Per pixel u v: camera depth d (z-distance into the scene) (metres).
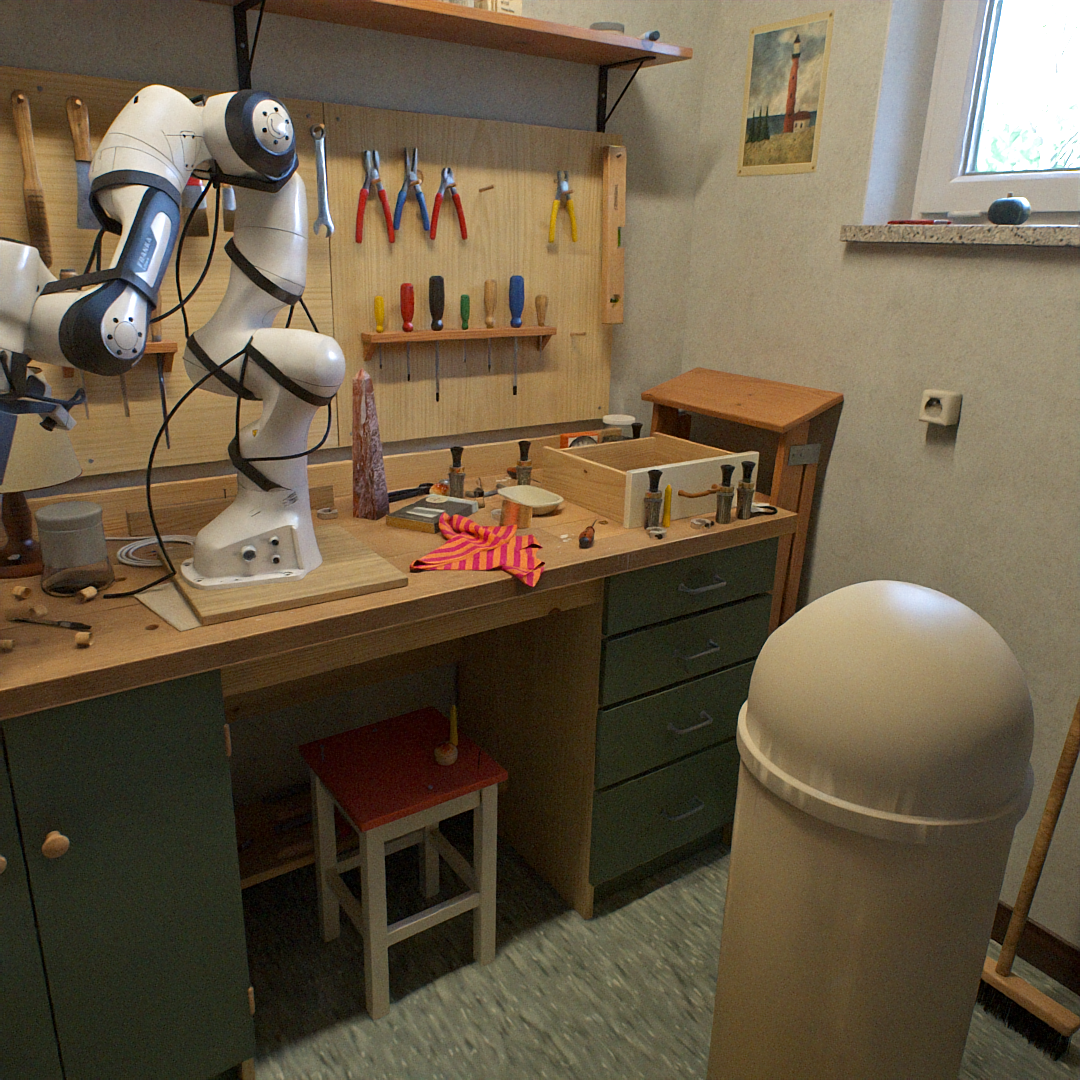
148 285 1.125
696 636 1.876
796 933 1.185
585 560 1.614
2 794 1.169
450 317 1.989
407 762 1.716
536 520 1.833
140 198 1.136
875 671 1.080
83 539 1.379
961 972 1.169
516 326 2.047
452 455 1.907
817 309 2.066
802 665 1.139
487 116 1.934
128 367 1.122
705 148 2.265
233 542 1.405
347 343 1.869
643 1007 1.741
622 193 2.106
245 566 1.424
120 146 1.160
